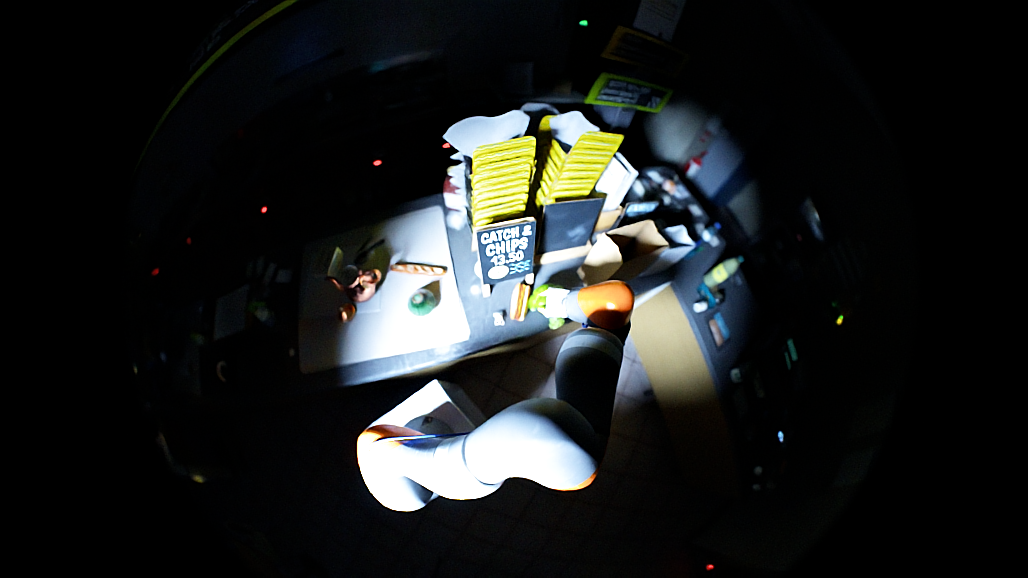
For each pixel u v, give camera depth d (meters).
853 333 0.980
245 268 0.869
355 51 1.204
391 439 0.404
